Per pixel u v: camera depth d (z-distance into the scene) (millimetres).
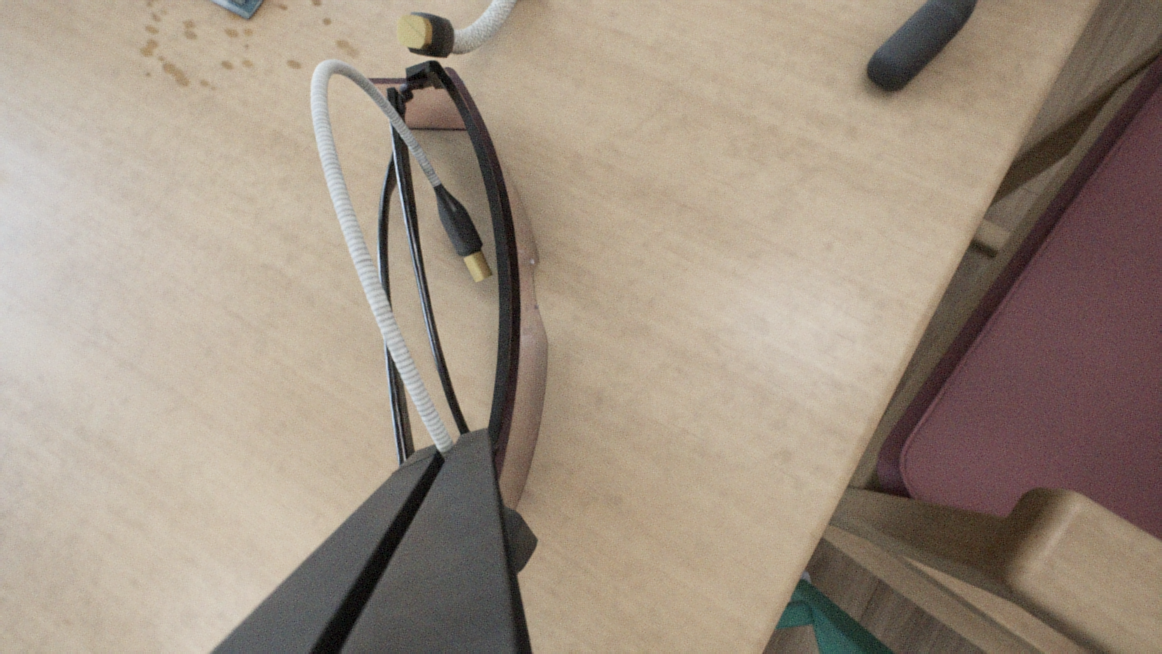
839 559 849
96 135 255
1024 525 231
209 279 234
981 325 459
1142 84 484
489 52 233
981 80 202
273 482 215
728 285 203
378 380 216
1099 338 431
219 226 238
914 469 442
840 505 491
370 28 244
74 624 217
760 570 185
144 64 258
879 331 193
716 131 213
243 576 211
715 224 207
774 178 207
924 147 201
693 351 201
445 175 227
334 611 62
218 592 211
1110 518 220
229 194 240
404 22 173
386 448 211
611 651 188
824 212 202
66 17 269
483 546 66
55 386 236
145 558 217
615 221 213
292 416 219
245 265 233
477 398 209
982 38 204
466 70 233
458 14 239
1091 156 478
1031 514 231
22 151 260
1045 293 446
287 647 57
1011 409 433
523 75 229
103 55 262
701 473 193
